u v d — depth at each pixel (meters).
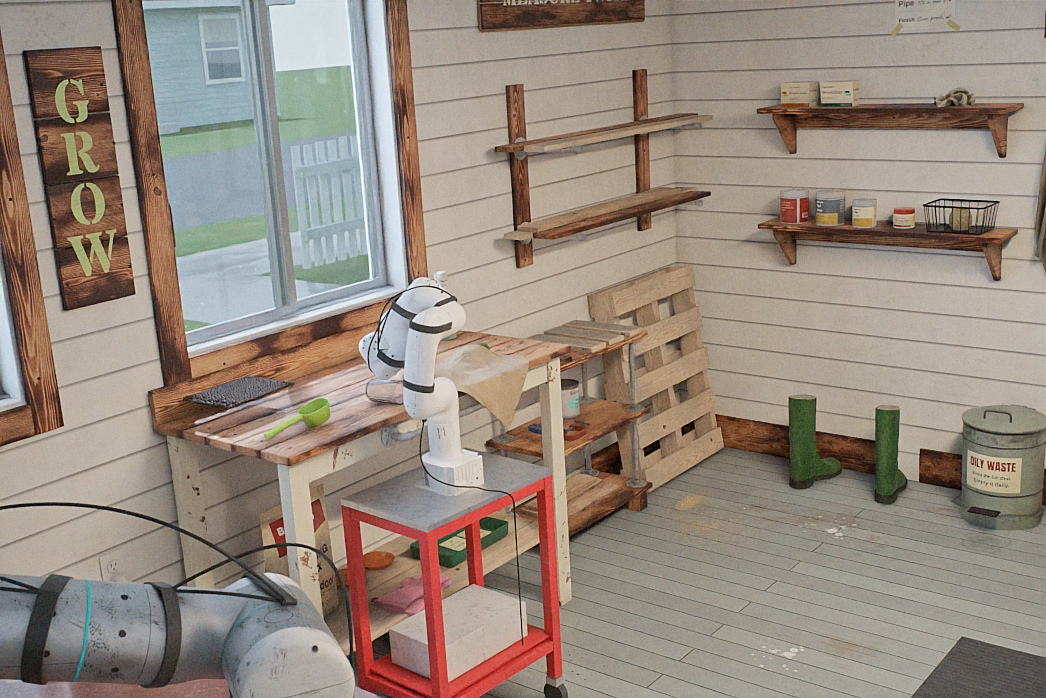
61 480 3.073
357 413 3.241
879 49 4.527
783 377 5.101
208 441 3.120
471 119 4.132
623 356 4.748
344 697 1.269
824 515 4.568
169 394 3.267
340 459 3.120
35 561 3.042
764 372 5.151
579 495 4.588
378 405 3.300
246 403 3.390
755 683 3.459
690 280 5.143
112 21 3.036
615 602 3.987
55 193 2.950
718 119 5.002
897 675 3.457
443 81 4.002
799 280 4.950
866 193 4.690
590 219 4.433
